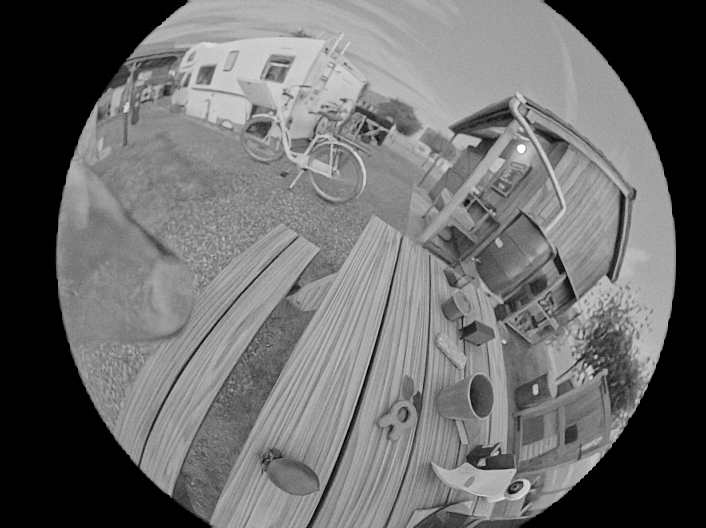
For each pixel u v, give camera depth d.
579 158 0.824
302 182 2.053
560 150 1.007
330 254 1.493
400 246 0.633
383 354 0.319
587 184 0.913
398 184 4.080
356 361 0.286
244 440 0.388
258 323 0.488
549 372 1.084
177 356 0.261
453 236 2.992
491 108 1.301
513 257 1.404
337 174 1.804
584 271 1.478
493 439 0.229
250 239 1.173
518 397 1.236
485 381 0.269
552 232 1.505
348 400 0.229
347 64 1.987
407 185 4.486
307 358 0.250
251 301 0.521
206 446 0.241
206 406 0.229
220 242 1.011
